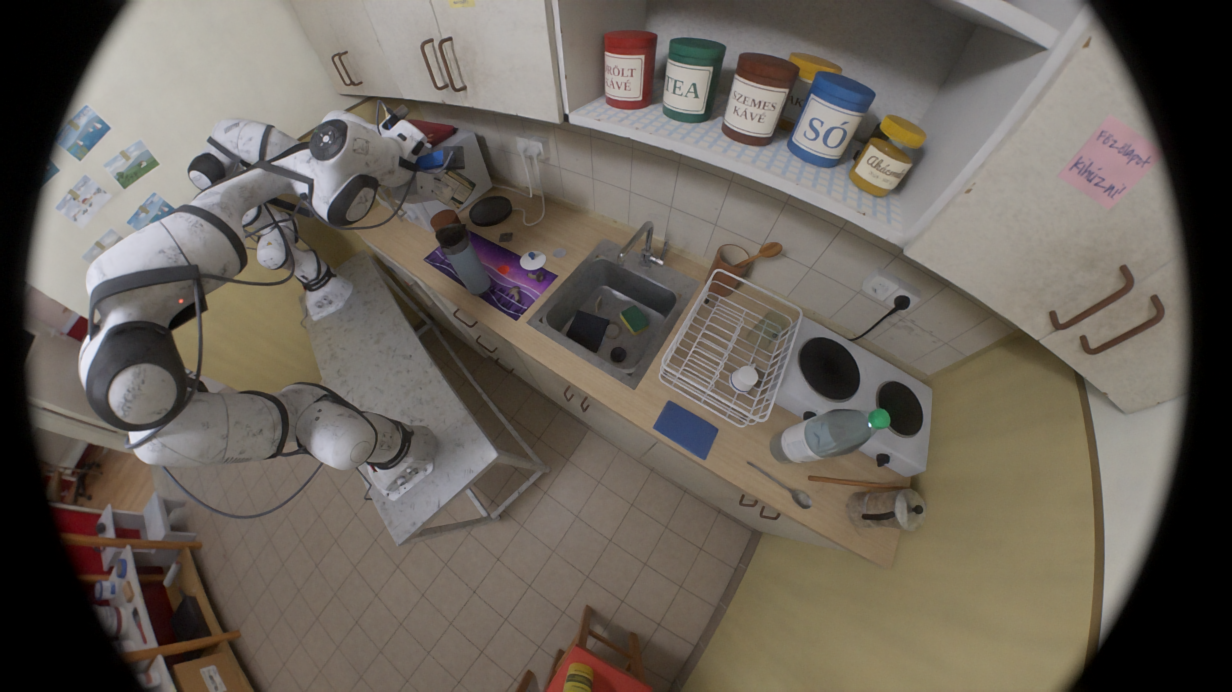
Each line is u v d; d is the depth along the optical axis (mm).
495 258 1005
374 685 879
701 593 1143
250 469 1372
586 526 1313
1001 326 477
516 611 1117
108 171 335
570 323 1029
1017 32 117
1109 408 215
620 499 1373
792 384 674
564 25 365
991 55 185
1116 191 108
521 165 1098
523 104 498
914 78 324
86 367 117
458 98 568
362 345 932
